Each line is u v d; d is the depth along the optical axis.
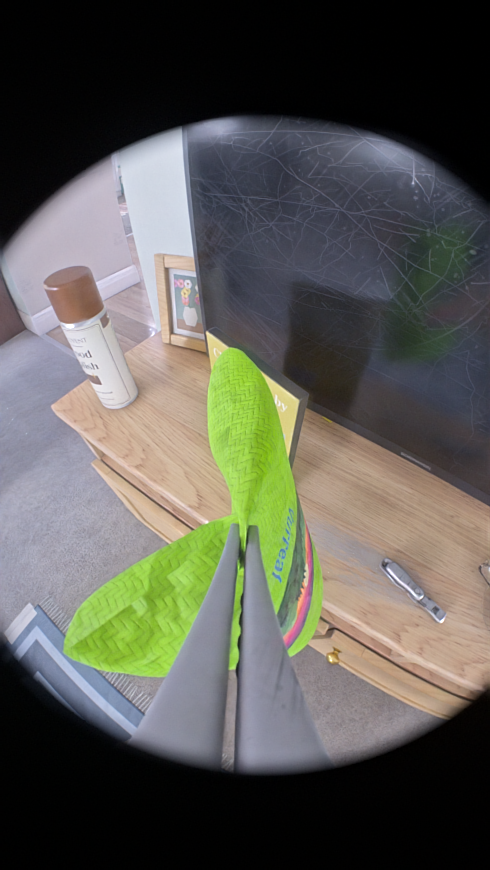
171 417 0.471
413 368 0.284
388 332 0.274
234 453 0.108
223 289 0.361
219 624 0.053
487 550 0.356
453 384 0.268
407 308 0.248
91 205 1.400
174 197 0.515
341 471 0.422
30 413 1.194
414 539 0.365
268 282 0.316
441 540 0.364
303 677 0.700
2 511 0.919
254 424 0.116
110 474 0.591
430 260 0.211
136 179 0.521
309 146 0.197
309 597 0.191
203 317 0.421
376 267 0.240
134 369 0.538
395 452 0.375
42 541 0.872
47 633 0.709
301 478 0.413
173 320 0.557
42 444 1.099
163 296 0.518
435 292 0.225
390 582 0.332
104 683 0.654
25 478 1.004
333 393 0.371
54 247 1.365
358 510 0.387
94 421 0.460
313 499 0.394
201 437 0.449
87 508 0.952
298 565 0.164
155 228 0.595
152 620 0.079
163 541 0.902
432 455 0.341
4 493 0.961
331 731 0.621
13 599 0.754
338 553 0.351
